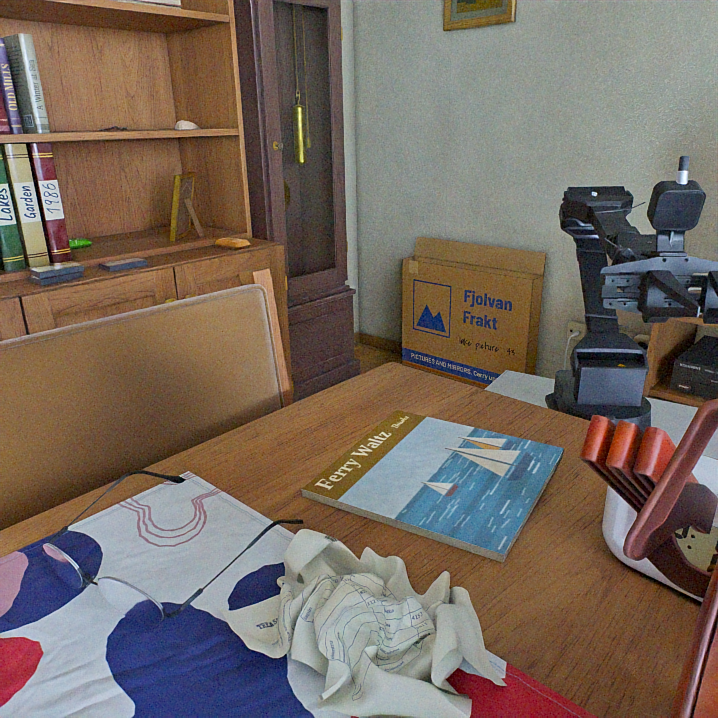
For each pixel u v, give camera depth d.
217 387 0.753
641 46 1.977
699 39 1.870
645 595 0.437
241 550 0.487
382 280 2.981
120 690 0.370
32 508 0.620
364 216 2.946
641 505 0.323
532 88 2.245
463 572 0.461
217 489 0.569
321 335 2.568
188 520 0.526
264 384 0.802
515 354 2.460
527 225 2.403
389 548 0.489
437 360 2.736
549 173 2.288
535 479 0.563
